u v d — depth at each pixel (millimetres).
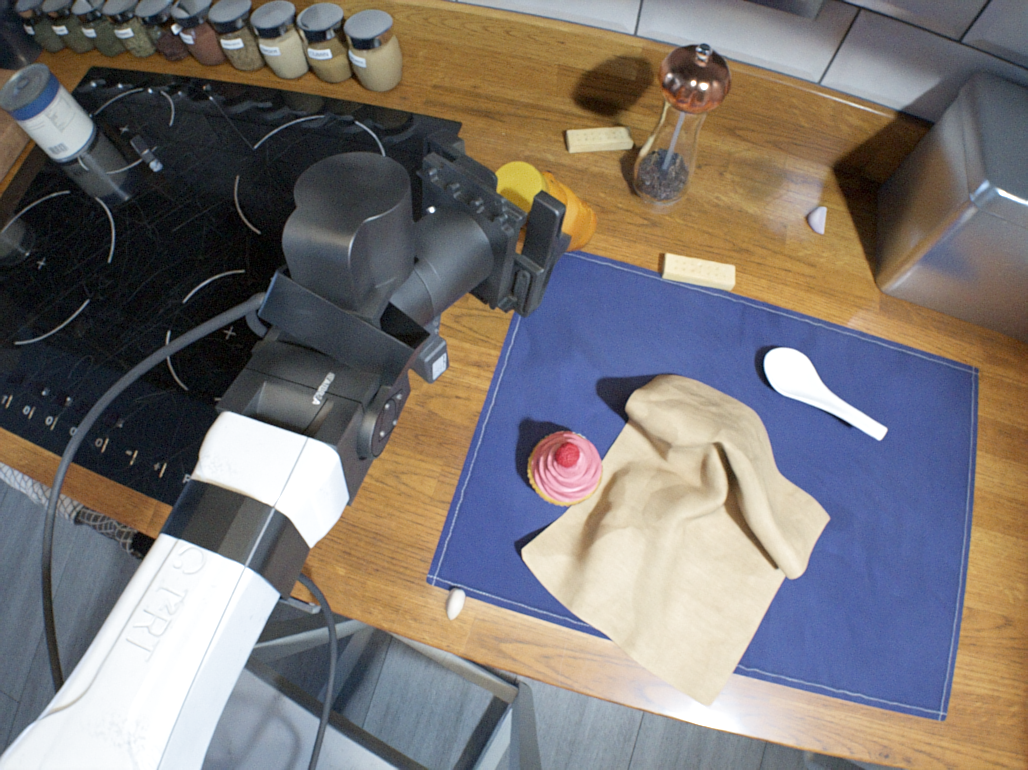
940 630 481
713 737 1236
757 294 597
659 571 477
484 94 691
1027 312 529
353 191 275
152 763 173
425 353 418
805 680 473
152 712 182
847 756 450
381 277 297
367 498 534
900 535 512
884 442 542
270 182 649
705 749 1228
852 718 460
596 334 584
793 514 502
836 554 508
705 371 569
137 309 599
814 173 649
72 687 182
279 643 673
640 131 669
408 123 673
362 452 297
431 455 547
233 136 675
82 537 1400
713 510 496
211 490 239
